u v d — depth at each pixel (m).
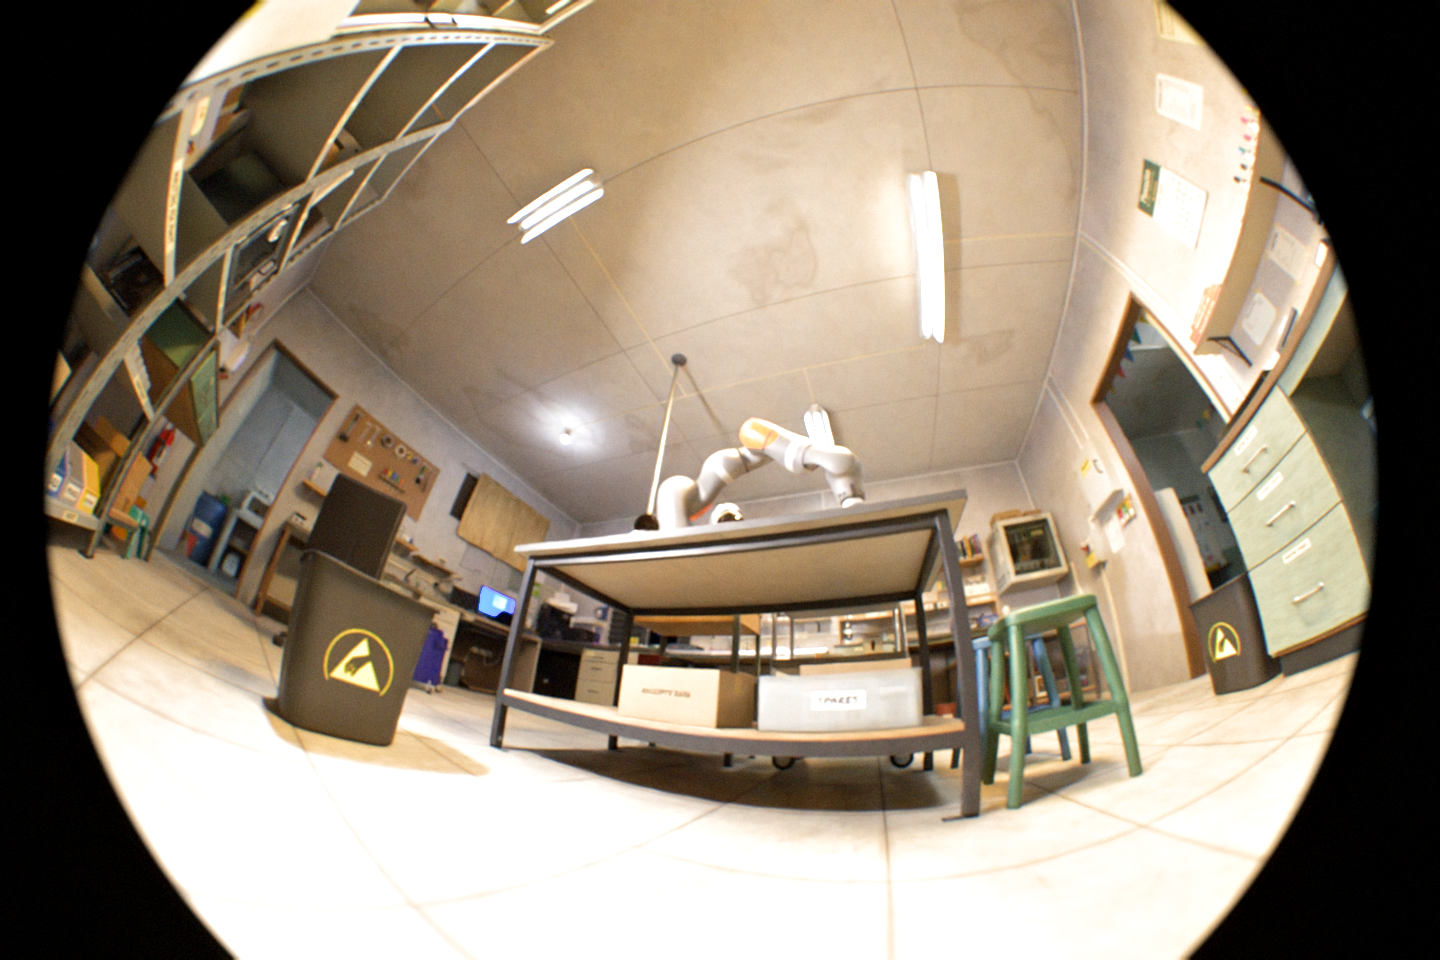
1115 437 1.670
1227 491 0.469
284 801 0.160
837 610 1.827
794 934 0.213
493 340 2.771
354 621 0.555
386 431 2.884
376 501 1.344
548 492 4.917
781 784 1.016
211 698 0.214
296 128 0.284
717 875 0.366
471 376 3.125
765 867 0.394
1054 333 2.129
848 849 0.440
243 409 1.739
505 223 1.907
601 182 1.705
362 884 0.127
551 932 0.179
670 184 1.755
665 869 0.374
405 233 1.823
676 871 0.371
